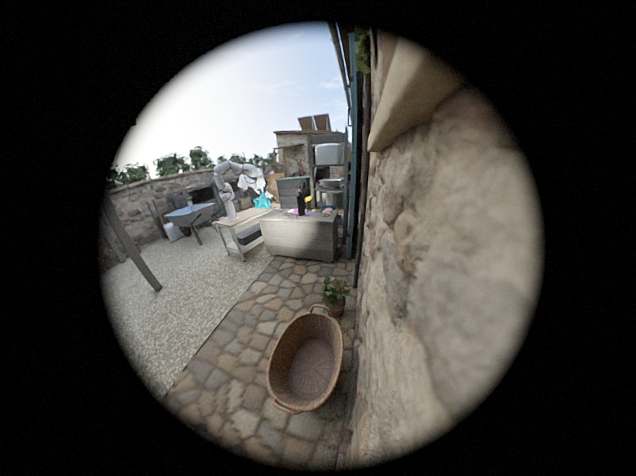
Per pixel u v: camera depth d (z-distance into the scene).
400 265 0.220
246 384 0.581
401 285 0.243
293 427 0.425
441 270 0.114
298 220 1.283
